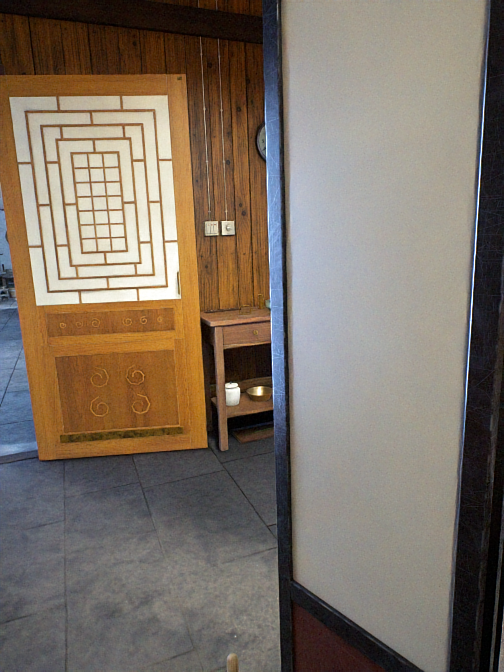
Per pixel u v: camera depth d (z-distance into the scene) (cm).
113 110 242.0
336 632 90.3
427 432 69.6
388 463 75.8
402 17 62.2
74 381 268.8
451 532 69.3
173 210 255.4
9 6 235.4
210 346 310.9
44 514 222.6
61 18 245.5
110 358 268.2
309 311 83.2
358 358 76.8
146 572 181.1
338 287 77.5
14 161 242.5
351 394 79.2
